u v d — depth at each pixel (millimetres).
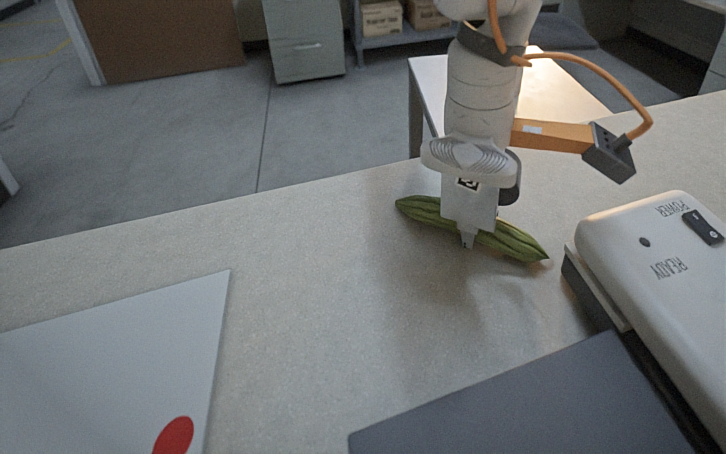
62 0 2130
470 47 324
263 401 307
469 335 348
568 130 347
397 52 2762
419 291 385
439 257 419
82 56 2291
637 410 271
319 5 2159
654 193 497
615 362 297
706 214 359
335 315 365
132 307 369
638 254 323
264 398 308
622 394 279
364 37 2542
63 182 1636
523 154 568
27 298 383
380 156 1762
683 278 304
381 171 539
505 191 375
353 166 1705
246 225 459
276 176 1654
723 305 285
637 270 310
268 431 290
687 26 2418
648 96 2198
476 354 335
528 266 408
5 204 1530
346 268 408
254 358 334
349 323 359
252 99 2215
